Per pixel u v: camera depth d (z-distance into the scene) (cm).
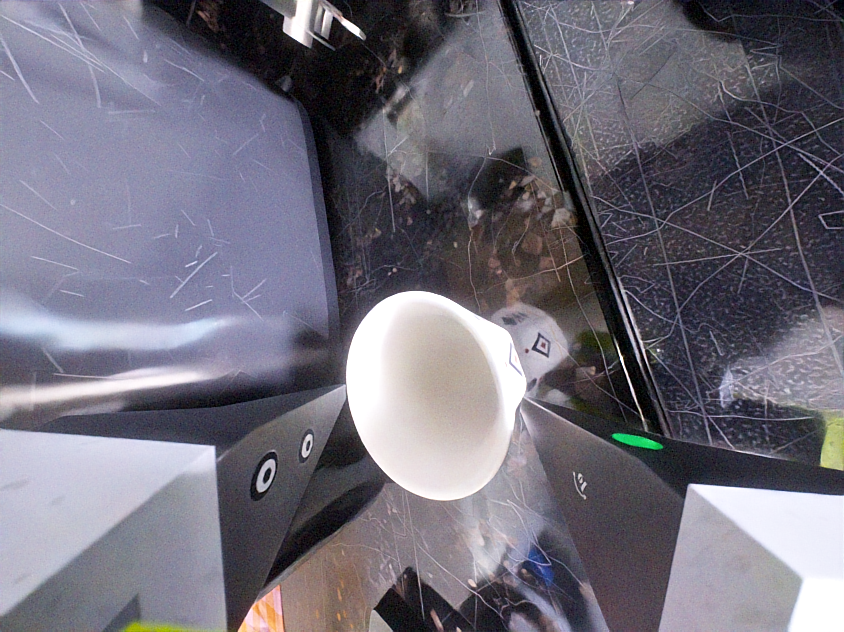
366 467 13.8
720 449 5.0
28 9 10.6
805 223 7.0
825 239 6.8
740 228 7.7
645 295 8.9
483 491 12.9
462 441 9.8
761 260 7.4
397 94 16.8
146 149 12.4
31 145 9.7
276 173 17.5
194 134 14.2
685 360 8.3
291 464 6.2
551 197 11.3
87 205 10.5
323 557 20.8
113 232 10.8
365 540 17.9
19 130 9.6
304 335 16.6
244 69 18.3
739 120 7.7
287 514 6.1
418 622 14.7
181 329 11.9
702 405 8.1
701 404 8.1
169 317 11.7
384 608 15.1
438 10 15.0
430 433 10.6
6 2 10.2
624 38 9.4
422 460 9.1
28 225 9.3
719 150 8.0
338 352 18.8
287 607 24.0
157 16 14.6
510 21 12.6
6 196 9.0
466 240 13.7
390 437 9.9
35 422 9.0
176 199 12.8
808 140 7.0
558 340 11.0
